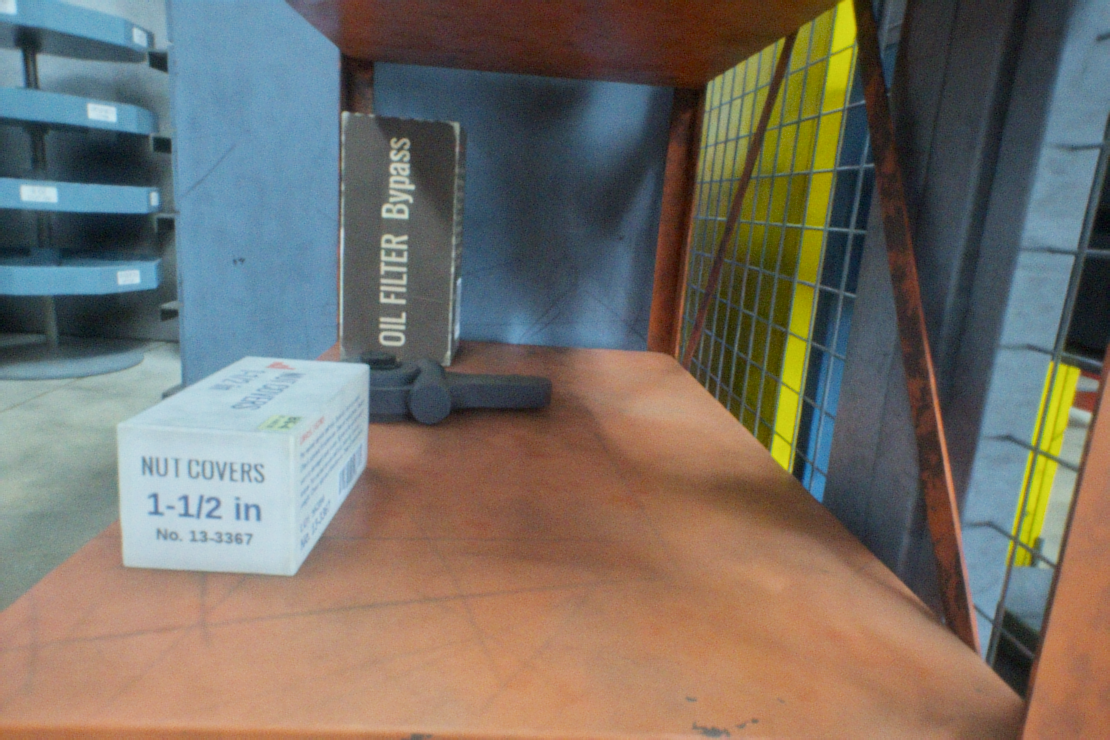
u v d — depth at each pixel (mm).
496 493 498
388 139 799
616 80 937
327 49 964
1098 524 262
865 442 503
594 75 913
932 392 404
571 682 308
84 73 2892
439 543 421
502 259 1034
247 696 286
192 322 1032
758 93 1314
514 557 411
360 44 831
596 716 289
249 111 976
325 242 1017
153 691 286
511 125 996
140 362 2770
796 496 534
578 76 928
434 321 843
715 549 440
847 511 523
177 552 370
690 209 974
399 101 982
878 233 503
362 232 819
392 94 980
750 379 1261
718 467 582
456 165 807
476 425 643
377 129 796
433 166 806
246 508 365
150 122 2590
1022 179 380
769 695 310
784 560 432
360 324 841
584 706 294
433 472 527
